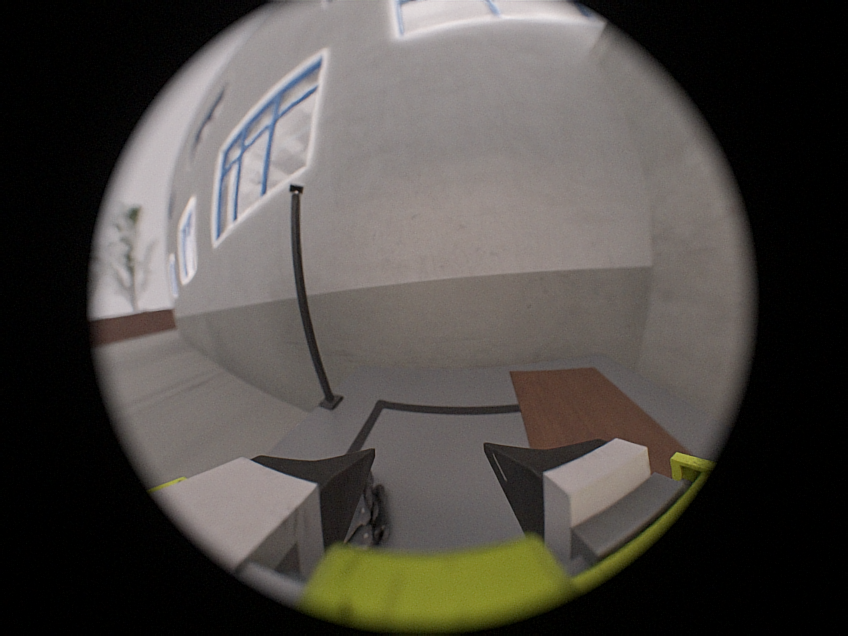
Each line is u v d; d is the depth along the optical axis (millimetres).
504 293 663
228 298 1257
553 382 360
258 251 983
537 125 478
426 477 191
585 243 538
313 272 864
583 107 380
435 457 229
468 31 376
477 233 648
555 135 468
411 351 801
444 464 212
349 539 78
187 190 1578
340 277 824
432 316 749
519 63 392
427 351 783
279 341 1066
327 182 756
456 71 483
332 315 877
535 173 538
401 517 128
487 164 580
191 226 1642
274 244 922
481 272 671
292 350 1036
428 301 742
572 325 608
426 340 774
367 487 143
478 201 622
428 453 239
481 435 263
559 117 435
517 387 384
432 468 207
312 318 922
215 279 1327
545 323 639
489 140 552
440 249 693
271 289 994
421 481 184
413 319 771
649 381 215
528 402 318
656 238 395
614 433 158
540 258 603
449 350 758
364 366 624
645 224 422
